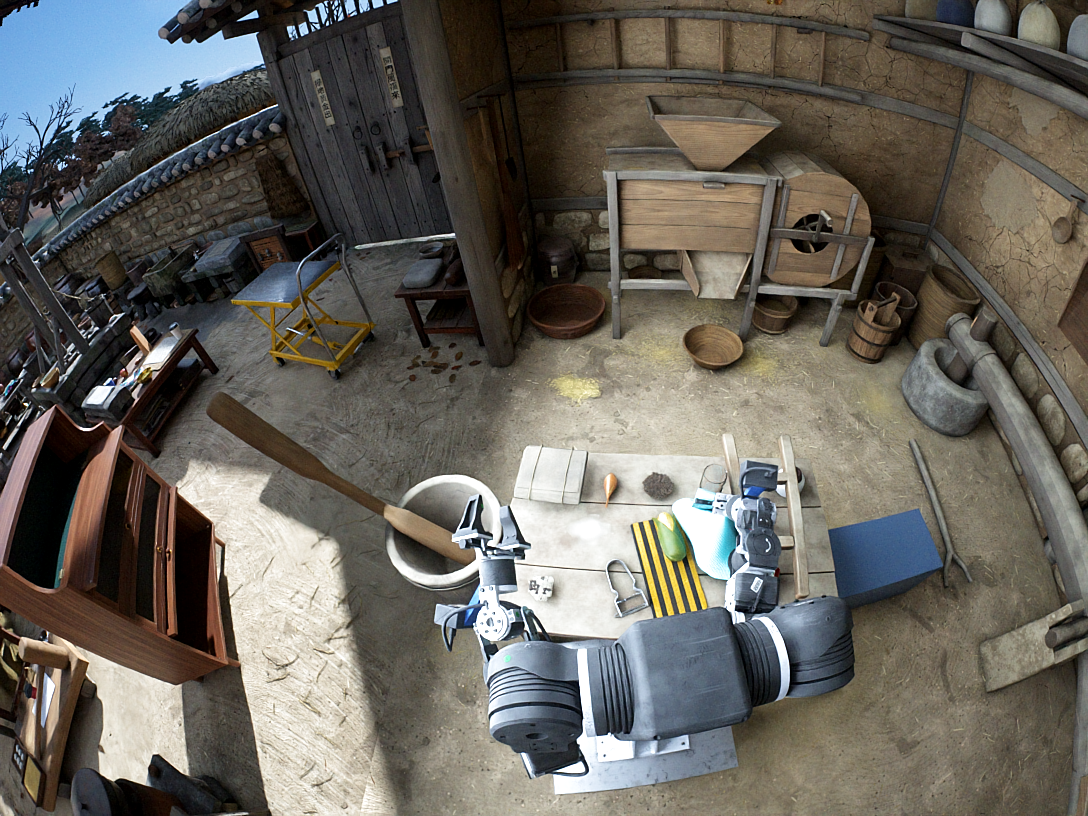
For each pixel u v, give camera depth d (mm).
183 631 1376
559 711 349
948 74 1474
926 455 1749
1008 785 633
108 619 840
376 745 1220
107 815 439
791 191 1761
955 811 676
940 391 1713
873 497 1664
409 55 2589
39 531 841
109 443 1170
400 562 1162
